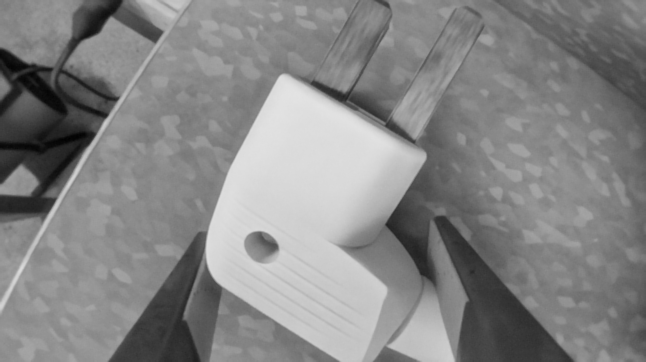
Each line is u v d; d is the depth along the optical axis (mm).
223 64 156
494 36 162
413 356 125
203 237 125
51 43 1001
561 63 163
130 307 149
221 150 154
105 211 150
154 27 830
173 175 152
